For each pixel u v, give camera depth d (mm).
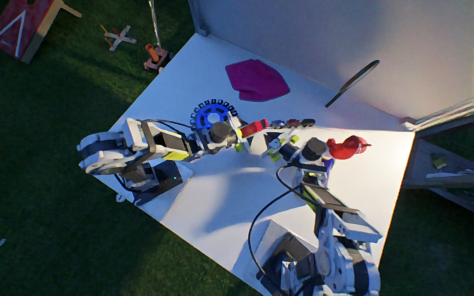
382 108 782
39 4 1897
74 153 1601
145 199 646
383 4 488
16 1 1947
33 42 1907
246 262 604
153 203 651
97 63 1963
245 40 860
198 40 931
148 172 527
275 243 608
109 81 1884
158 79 850
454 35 467
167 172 678
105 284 1287
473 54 479
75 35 2068
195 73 862
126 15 2172
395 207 1458
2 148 1620
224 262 604
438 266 1338
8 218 1428
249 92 823
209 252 614
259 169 708
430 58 537
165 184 655
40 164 1580
